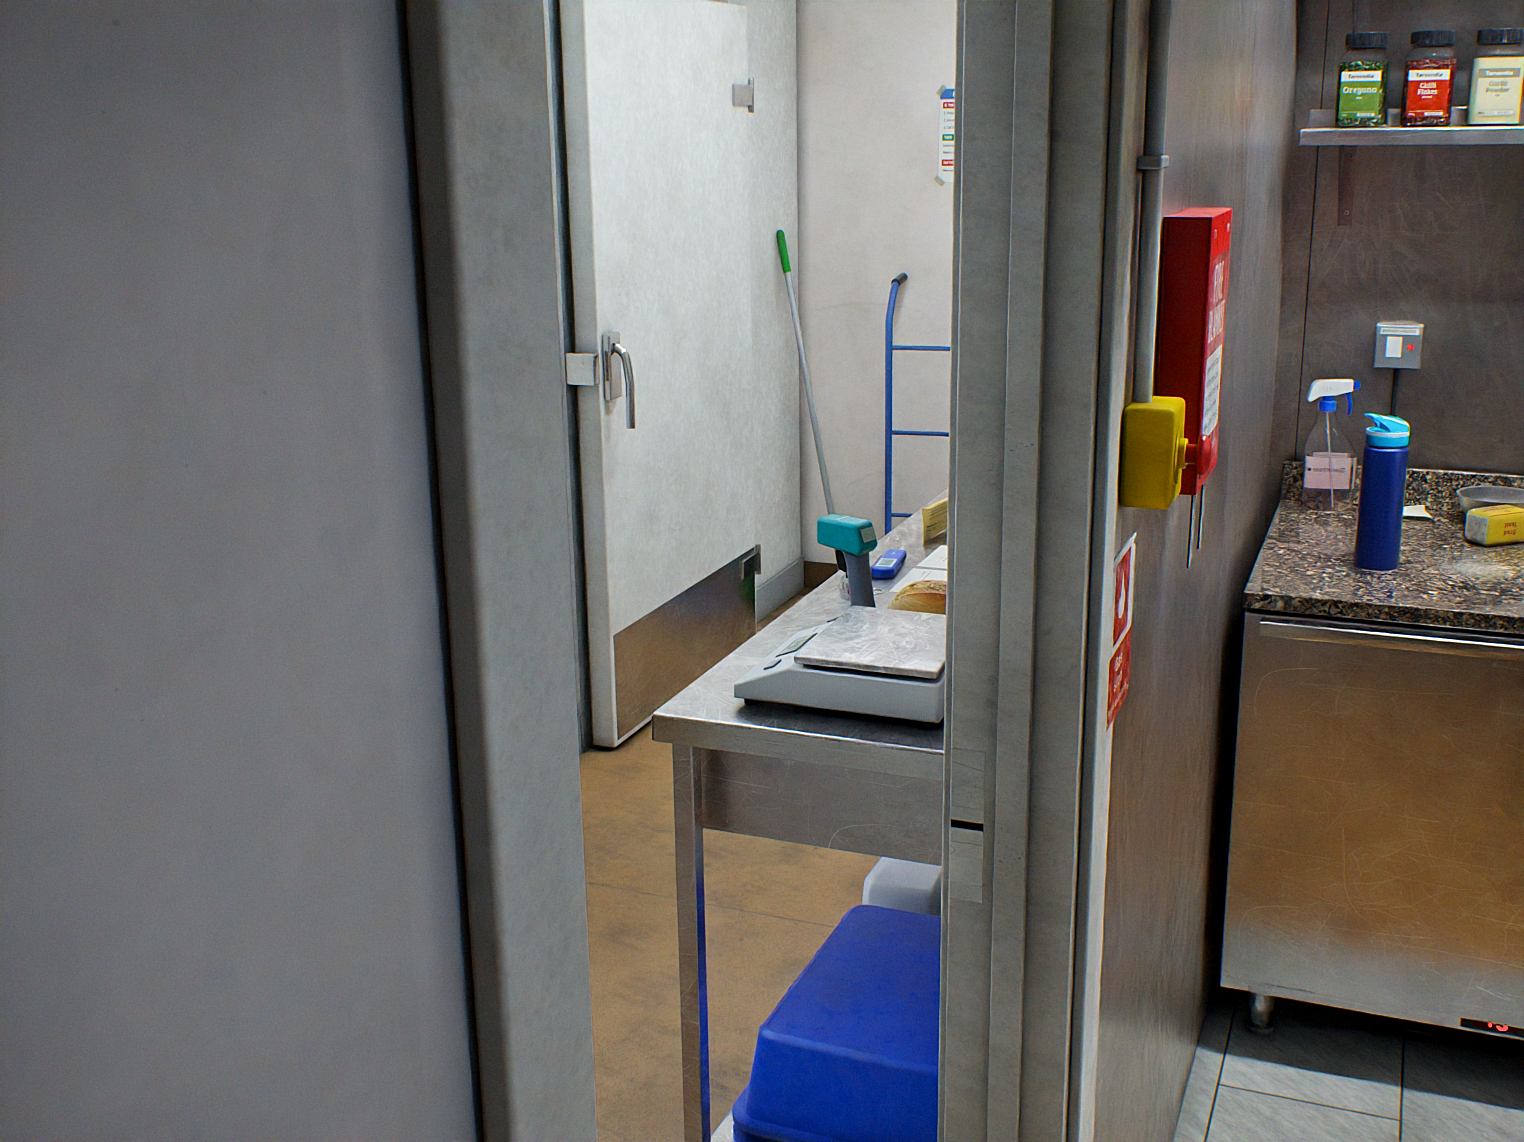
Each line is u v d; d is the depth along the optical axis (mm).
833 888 3549
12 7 309
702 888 2171
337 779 427
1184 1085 2762
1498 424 3145
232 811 388
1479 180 3051
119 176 337
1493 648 2503
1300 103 3135
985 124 1370
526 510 479
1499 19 2972
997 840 1521
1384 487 2721
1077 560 1435
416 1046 474
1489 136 2827
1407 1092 2775
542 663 497
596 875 3627
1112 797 1708
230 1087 397
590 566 4223
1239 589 2930
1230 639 2847
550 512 493
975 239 1398
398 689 450
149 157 345
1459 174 3061
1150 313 1547
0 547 317
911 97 5280
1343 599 2602
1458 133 2844
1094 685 1480
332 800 425
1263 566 2801
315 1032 427
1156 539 1853
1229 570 2718
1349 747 2660
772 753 2035
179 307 357
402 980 464
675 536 4583
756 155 5124
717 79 4581
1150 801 2006
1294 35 3005
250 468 384
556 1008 525
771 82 5188
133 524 350
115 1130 361
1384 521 2736
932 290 5416
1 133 309
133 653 353
